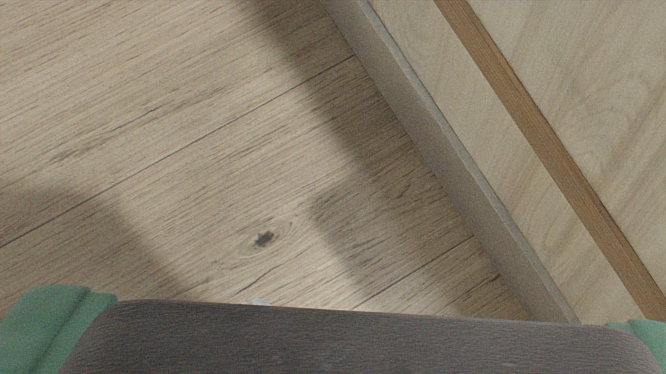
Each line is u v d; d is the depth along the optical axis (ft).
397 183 4.195
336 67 4.253
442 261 4.159
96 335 0.246
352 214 4.143
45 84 4.066
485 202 3.870
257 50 4.218
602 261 3.332
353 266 4.103
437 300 4.125
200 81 4.158
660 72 2.451
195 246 4.028
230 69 4.186
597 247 3.307
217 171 4.098
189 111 4.128
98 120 4.068
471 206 4.033
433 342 0.260
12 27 4.090
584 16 2.613
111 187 4.025
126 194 4.028
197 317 0.258
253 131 4.150
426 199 4.199
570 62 2.805
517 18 2.935
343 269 4.095
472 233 4.200
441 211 4.199
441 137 3.904
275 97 4.190
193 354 0.240
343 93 4.235
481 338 0.265
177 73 4.151
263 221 4.086
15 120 4.022
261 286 4.035
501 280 4.179
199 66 4.170
